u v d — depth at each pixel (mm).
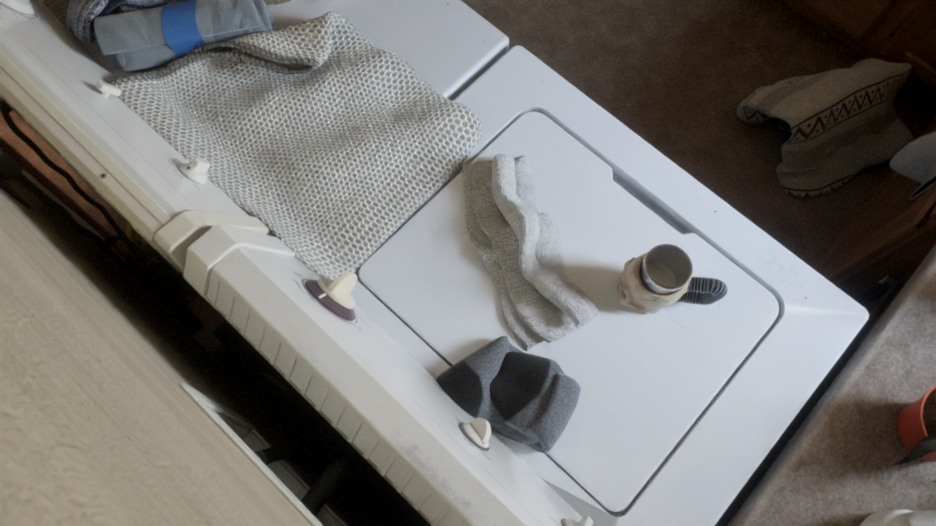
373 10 1152
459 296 981
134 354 662
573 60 2248
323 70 1084
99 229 1893
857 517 901
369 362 785
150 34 1030
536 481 860
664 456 914
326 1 1155
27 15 1038
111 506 286
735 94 2224
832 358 969
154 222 816
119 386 489
